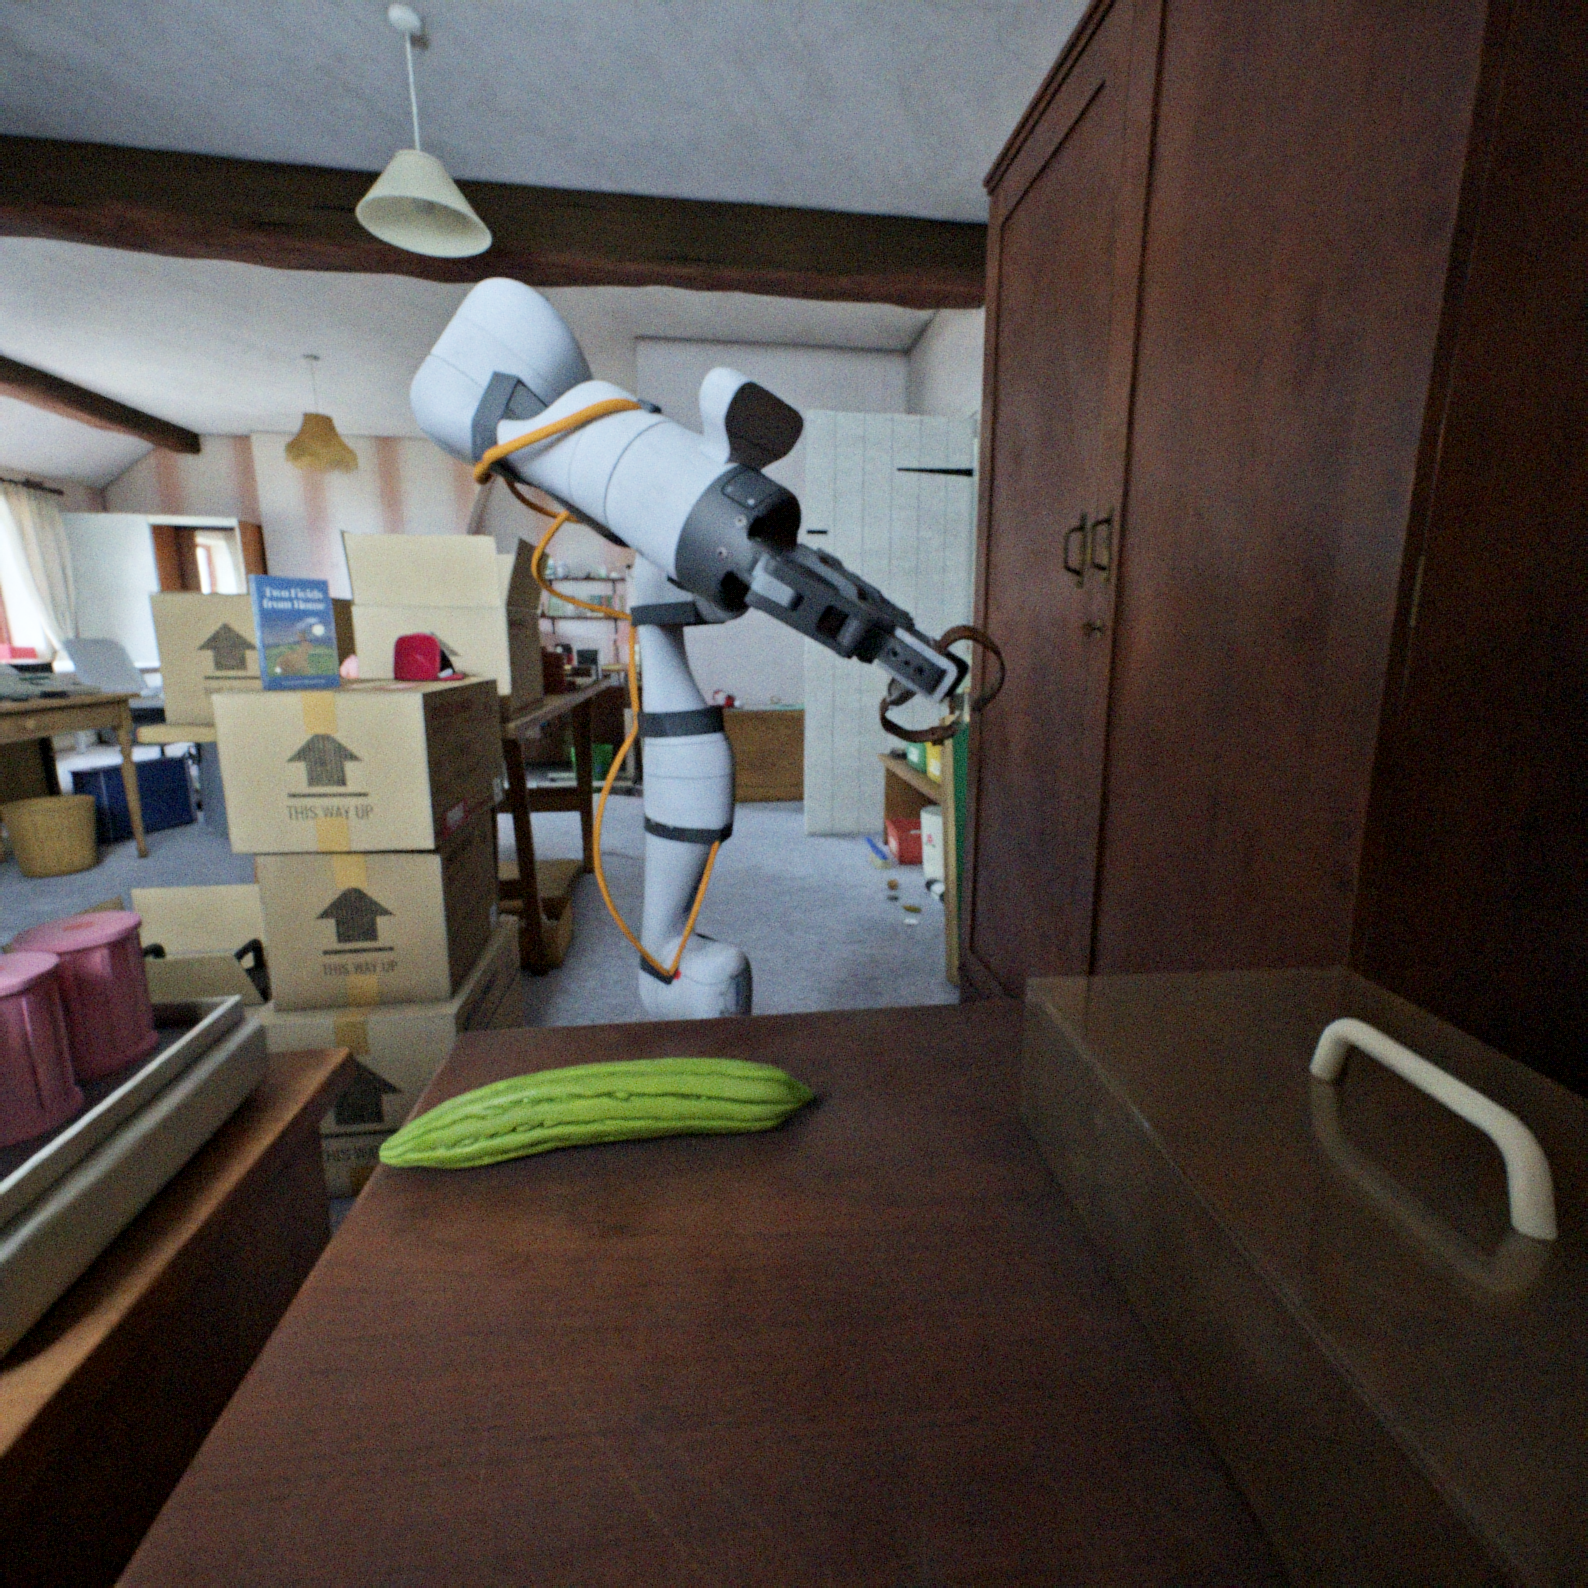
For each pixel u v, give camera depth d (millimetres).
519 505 7396
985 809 1883
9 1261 253
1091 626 1297
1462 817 796
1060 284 1433
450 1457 235
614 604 7508
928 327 4330
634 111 2586
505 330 440
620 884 3068
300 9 2206
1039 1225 326
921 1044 470
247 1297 370
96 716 3140
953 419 3565
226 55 2386
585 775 3218
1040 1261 308
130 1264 294
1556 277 707
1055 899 1491
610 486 424
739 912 2770
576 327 4396
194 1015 387
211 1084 354
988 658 1842
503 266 3113
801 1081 431
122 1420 295
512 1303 288
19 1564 250
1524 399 724
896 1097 416
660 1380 258
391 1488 228
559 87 2481
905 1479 229
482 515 7368
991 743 1834
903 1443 239
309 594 1295
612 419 423
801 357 4658
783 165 2869
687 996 791
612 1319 281
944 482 3610
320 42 2324
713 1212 333
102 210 2877
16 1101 300
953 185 2990
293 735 1247
